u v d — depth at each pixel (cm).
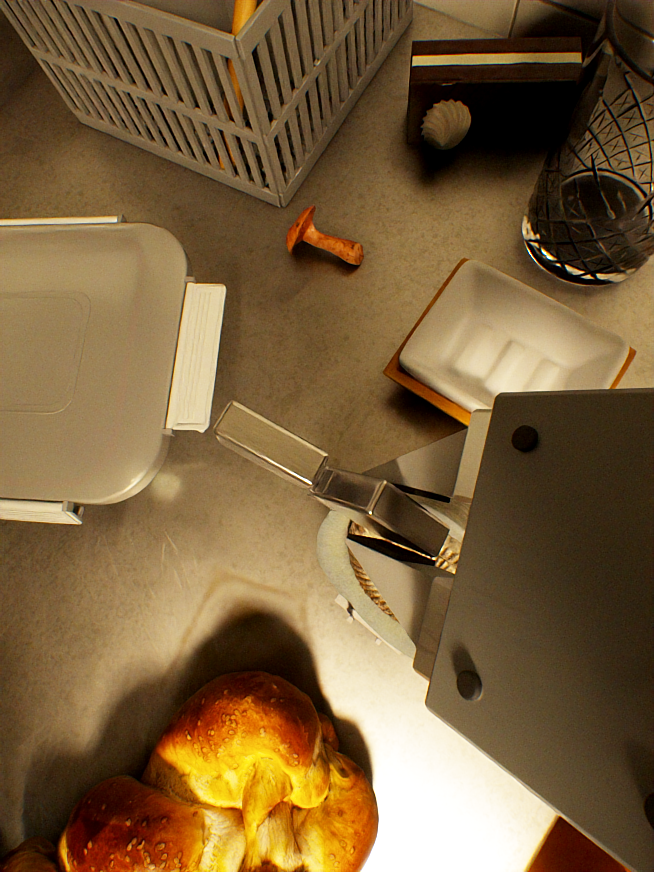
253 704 24.1
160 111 35.1
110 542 32.2
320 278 35.3
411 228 35.6
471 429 13.6
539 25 39.0
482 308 30.7
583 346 28.4
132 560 31.8
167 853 21.3
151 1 30.2
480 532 11.1
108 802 23.1
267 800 22.9
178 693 29.6
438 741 27.6
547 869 75.7
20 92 42.7
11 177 40.4
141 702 29.6
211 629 30.3
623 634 8.0
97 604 31.3
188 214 37.7
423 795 27.1
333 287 35.0
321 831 23.6
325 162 37.7
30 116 41.8
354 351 33.7
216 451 33.0
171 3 31.5
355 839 23.6
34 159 40.6
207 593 30.8
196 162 37.2
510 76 31.7
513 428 11.1
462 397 27.2
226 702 24.4
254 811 23.0
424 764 27.4
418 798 27.1
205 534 31.7
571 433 9.8
